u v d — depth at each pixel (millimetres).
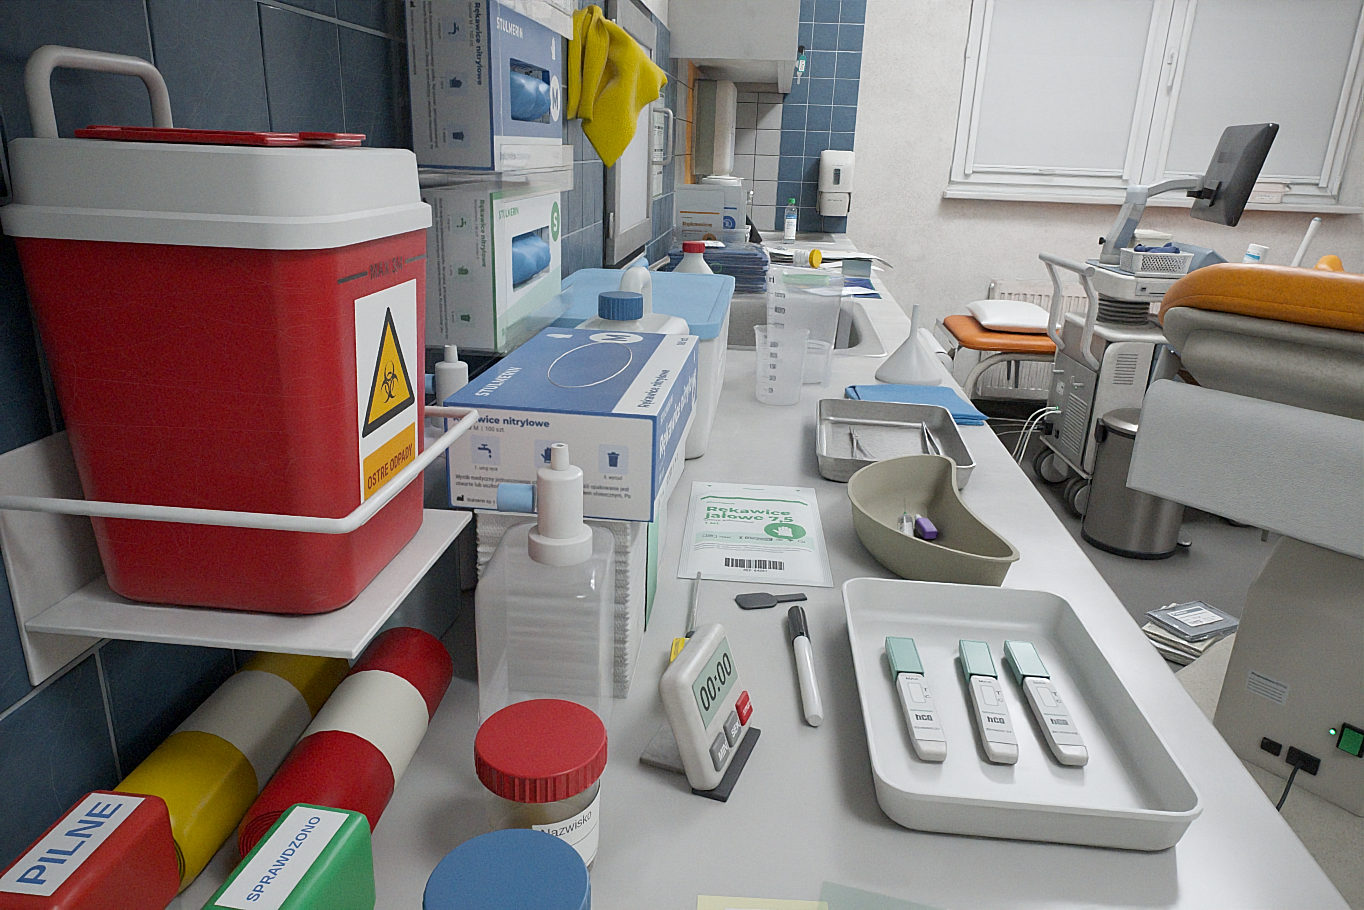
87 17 397
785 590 729
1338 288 1207
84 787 426
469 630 653
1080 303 4243
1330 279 1219
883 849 463
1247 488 1307
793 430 1144
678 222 2430
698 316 1017
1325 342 1229
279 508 371
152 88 412
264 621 388
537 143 846
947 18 4053
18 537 375
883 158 4258
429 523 491
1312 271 1244
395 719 477
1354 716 1622
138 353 353
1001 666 630
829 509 897
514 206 792
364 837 357
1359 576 1645
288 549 377
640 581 610
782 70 2640
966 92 4221
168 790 411
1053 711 563
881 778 469
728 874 443
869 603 689
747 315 2121
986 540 748
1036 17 4092
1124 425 2902
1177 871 456
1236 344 1326
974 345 3653
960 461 1014
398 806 480
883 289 2344
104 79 409
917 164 4252
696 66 3055
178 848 403
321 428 363
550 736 424
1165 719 580
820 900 430
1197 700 1969
